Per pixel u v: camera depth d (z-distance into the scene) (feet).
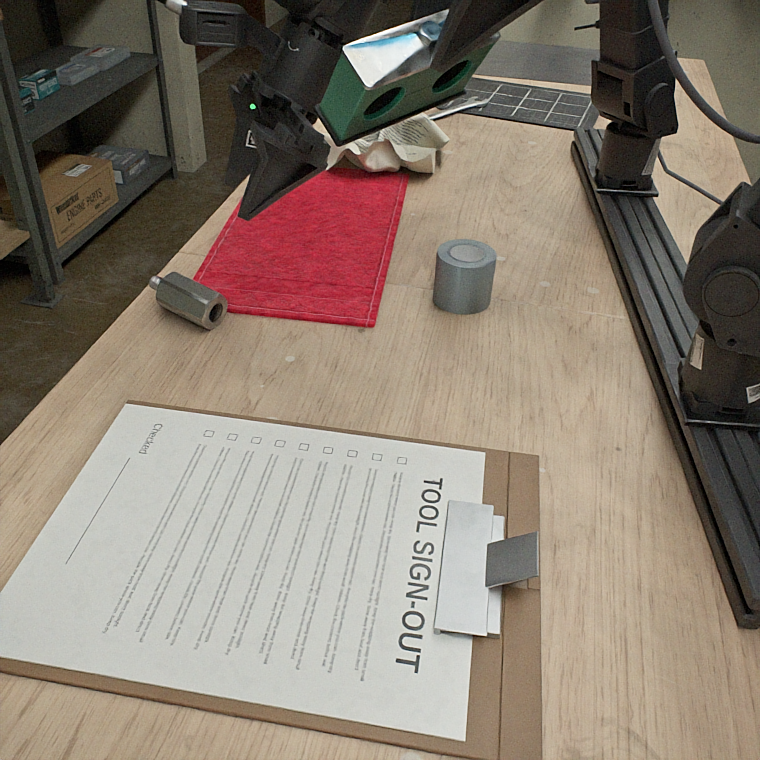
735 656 1.439
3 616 1.449
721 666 1.421
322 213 2.846
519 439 1.904
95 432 1.884
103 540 1.599
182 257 2.585
